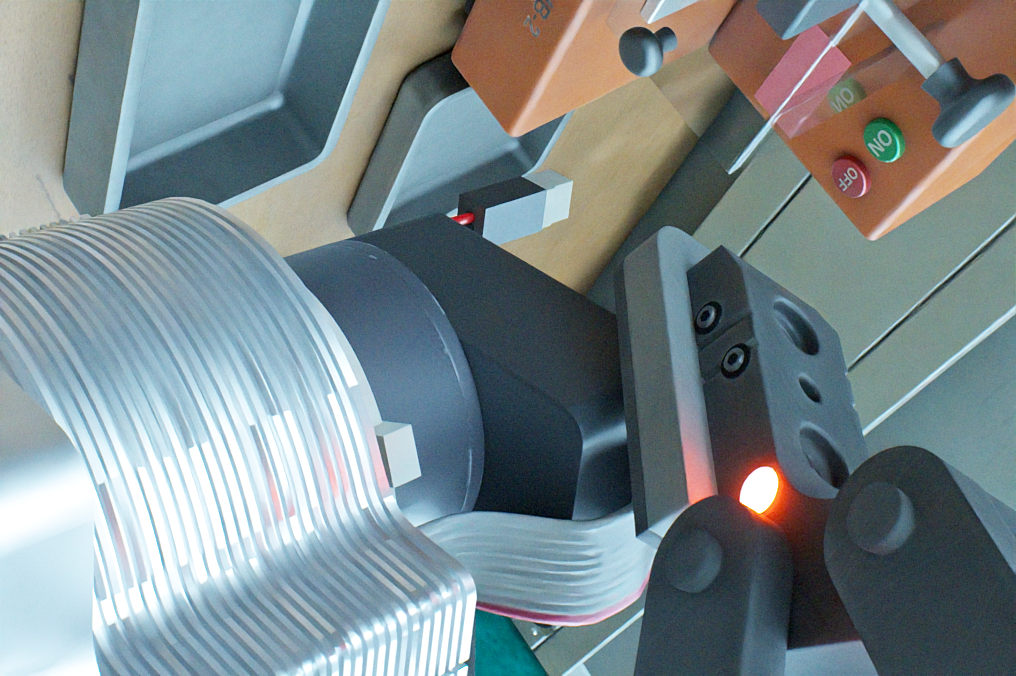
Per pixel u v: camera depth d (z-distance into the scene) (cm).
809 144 57.4
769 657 11.6
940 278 76.9
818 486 13.2
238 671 11.6
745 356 14.1
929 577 10.4
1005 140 56.6
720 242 89.9
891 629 10.4
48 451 10.7
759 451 13.3
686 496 13.1
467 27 54.6
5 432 10.8
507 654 100.4
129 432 12.3
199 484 12.5
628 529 14.7
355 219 65.1
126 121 40.6
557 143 76.6
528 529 14.7
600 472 15.0
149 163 49.1
